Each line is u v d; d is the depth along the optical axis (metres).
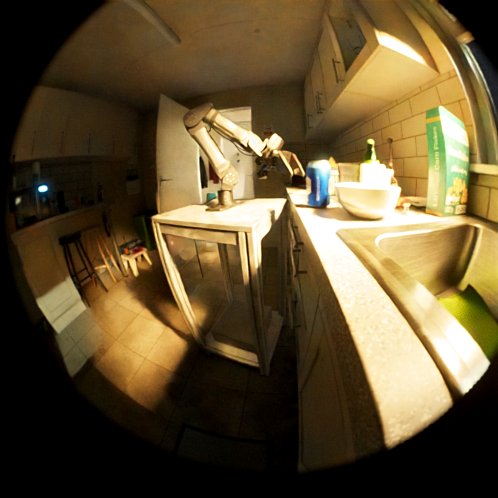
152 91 1.352
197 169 2.057
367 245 0.169
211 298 1.200
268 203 0.650
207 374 0.520
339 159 1.591
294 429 0.208
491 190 0.141
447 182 0.225
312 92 1.238
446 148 0.207
